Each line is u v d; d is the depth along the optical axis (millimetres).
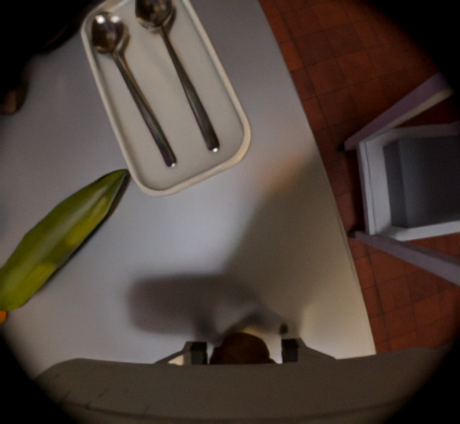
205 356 148
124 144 149
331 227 146
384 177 756
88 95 164
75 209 141
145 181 155
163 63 150
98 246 172
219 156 149
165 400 79
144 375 96
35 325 191
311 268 150
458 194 629
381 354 101
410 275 966
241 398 80
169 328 168
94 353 181
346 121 960
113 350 178
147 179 156
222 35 146
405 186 656
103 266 173
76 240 149
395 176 695
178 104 150
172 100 151
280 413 70
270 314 156
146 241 165
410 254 545
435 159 634
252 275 156
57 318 185
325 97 965
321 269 149
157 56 150
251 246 154
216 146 146
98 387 84
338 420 66
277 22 965
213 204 156
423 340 973
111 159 165
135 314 172
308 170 145
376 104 934
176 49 148
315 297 151
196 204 158
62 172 172
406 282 971
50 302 184
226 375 96
